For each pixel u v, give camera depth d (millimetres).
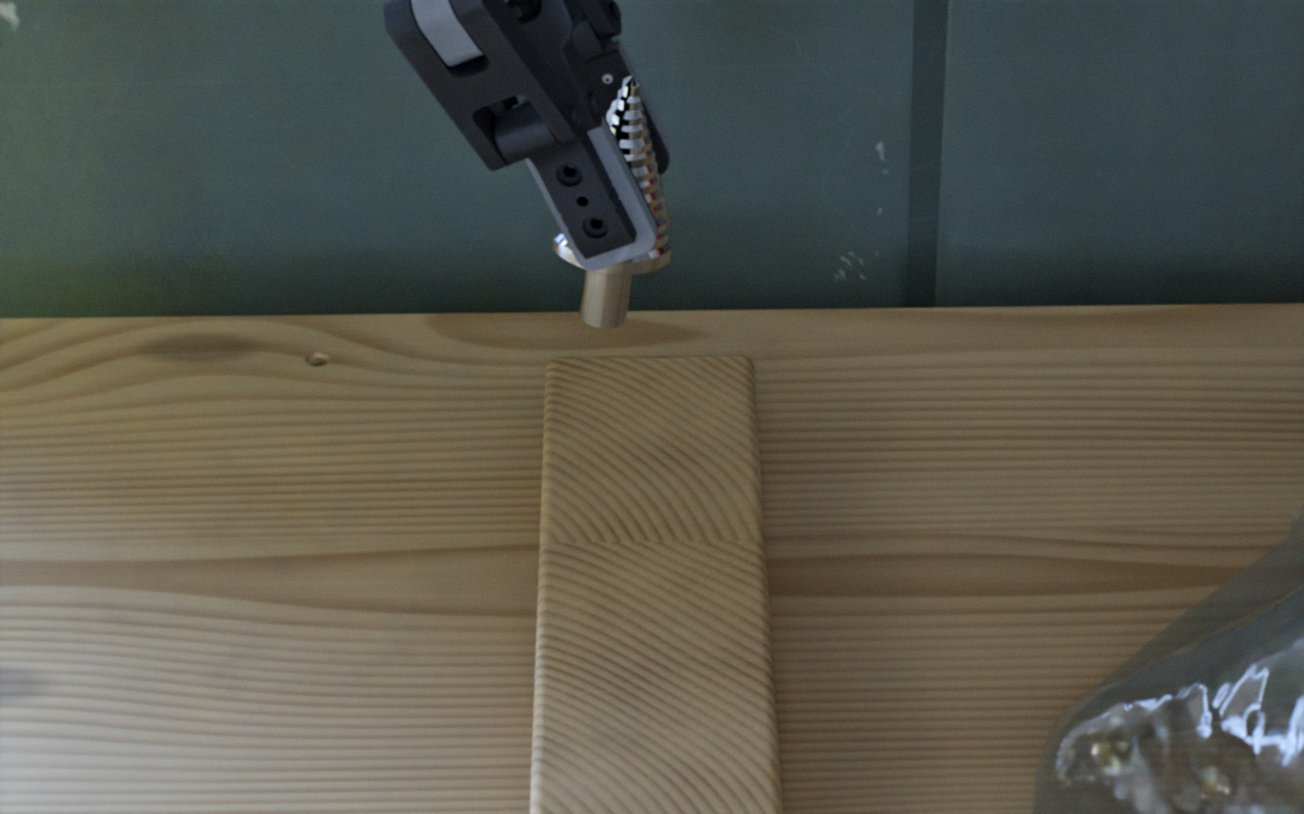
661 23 1014
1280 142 1037
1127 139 1036
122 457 941
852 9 1012
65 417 959
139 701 845
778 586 885
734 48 1019
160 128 1031
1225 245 1057
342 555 899
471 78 776
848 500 920
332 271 1059
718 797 776
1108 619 872
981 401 963
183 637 868
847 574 890
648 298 1066
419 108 1028
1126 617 872
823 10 1012
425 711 840
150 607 879
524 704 842
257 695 846
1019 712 838
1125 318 1002
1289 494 921
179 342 995
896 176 1043
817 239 1055
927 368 979
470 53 769
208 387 973
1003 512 914
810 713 838
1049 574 889
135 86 1023
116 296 1063
